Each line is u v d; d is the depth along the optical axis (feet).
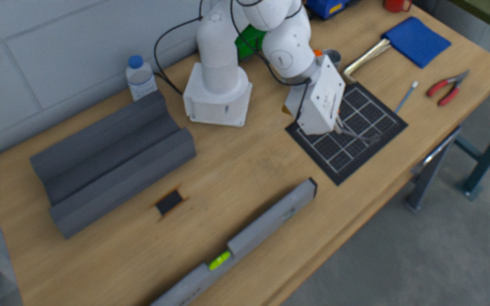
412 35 4.030
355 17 4.239
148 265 2.501
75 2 2.824
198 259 2.531
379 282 4.880
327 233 2.660
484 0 4.446
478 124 6.556
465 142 5.498
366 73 3.678
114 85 3.438
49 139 3.121
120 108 3.343
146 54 3.487
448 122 3.311
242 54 3.547
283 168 2.987
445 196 5.672
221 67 2.953
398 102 3.448
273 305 4.145
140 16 3.239
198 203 2.786
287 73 2.552
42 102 3.073
